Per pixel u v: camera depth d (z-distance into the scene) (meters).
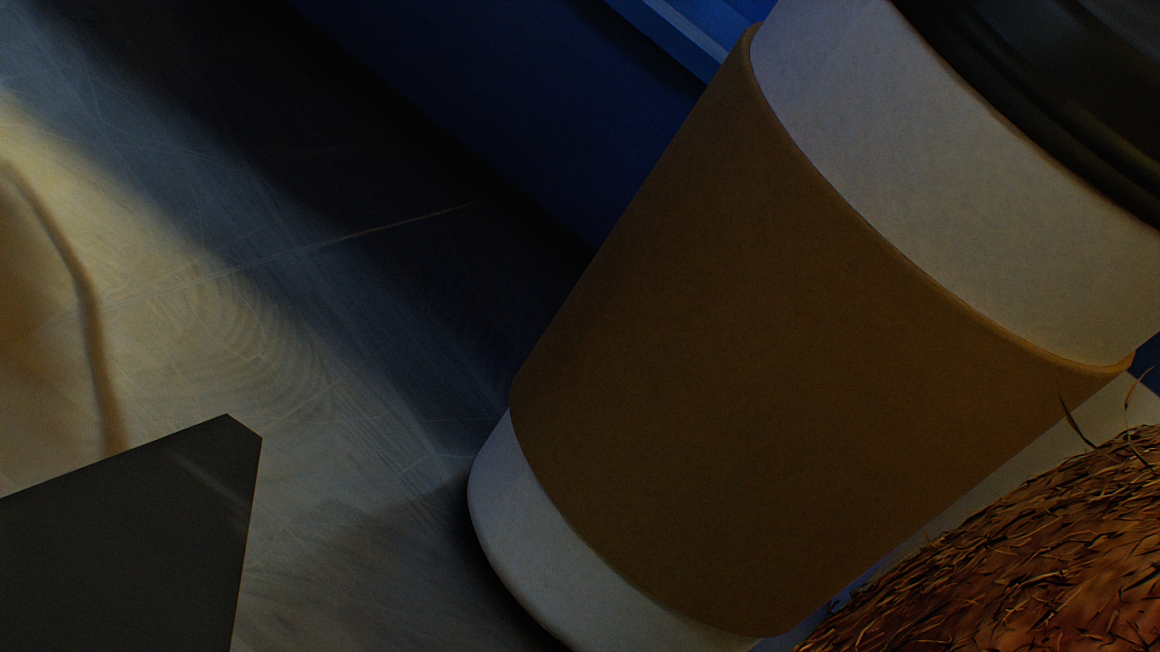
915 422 0.286
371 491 0.315
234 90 0.377
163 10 0.382
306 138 0.380
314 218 0.362
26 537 0.063
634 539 0.301
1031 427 0.294
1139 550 0.178
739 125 0.287
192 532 0.072
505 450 0.317
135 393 0.297
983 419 0.288
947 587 0.192
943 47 0.267
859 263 0.277
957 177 0.271
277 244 0.348
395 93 0.409
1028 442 0.300
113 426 0.288
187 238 0.334
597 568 0.306
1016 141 0.267
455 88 0.404
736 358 0.287
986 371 0.282
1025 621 0.179
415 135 0.407
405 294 0.362
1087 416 0.348
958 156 0.270
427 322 0.360
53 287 0.304
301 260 0.349
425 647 0.296
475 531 0.319
